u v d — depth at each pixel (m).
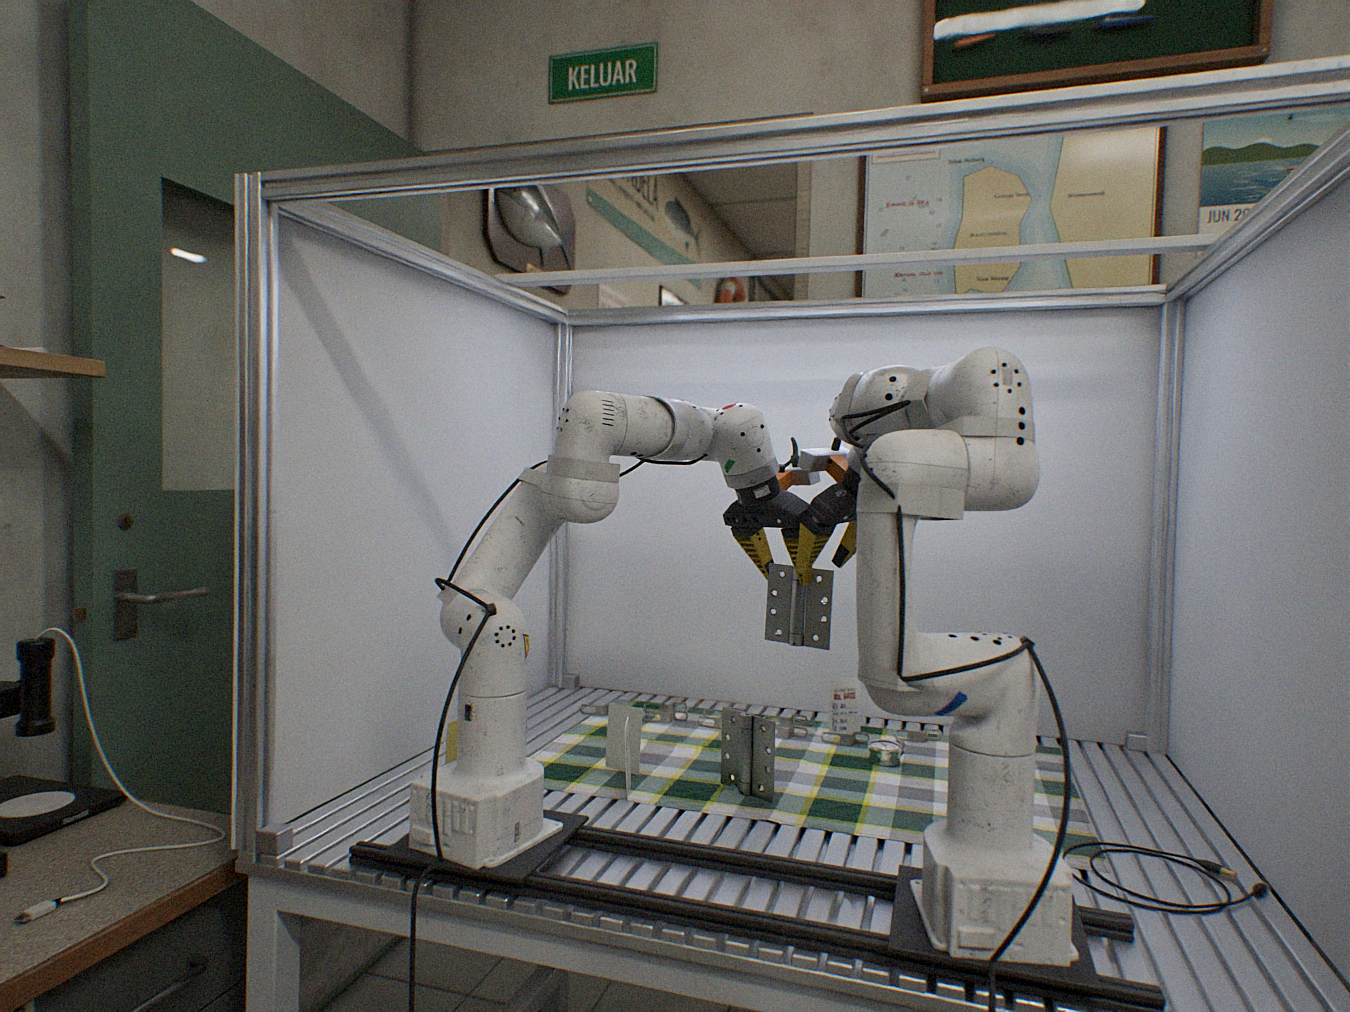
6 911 0.973
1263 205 1.013
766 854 1.002
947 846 0.845
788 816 1.164
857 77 2.026
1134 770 1.428
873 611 0.813
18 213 1.412
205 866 1.082
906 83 1.994
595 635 1.825
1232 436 1.186
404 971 2.155
